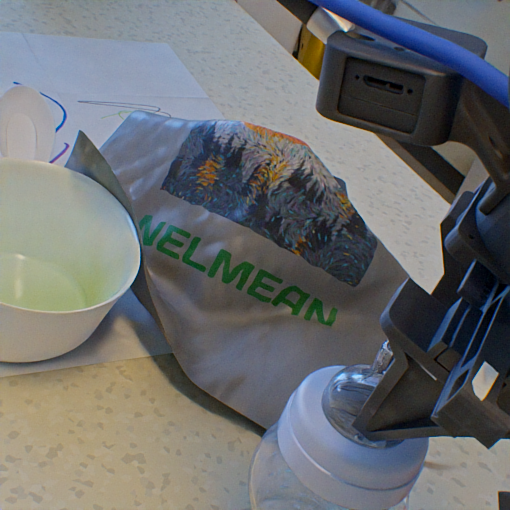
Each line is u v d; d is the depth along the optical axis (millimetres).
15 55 813
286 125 860
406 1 2487
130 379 540
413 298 308
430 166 2572
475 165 2263
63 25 889
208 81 886
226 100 865
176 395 541
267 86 915
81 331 513
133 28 931
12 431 487
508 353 278
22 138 682
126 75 845
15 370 521
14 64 800
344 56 294
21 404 503
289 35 1727
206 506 484
